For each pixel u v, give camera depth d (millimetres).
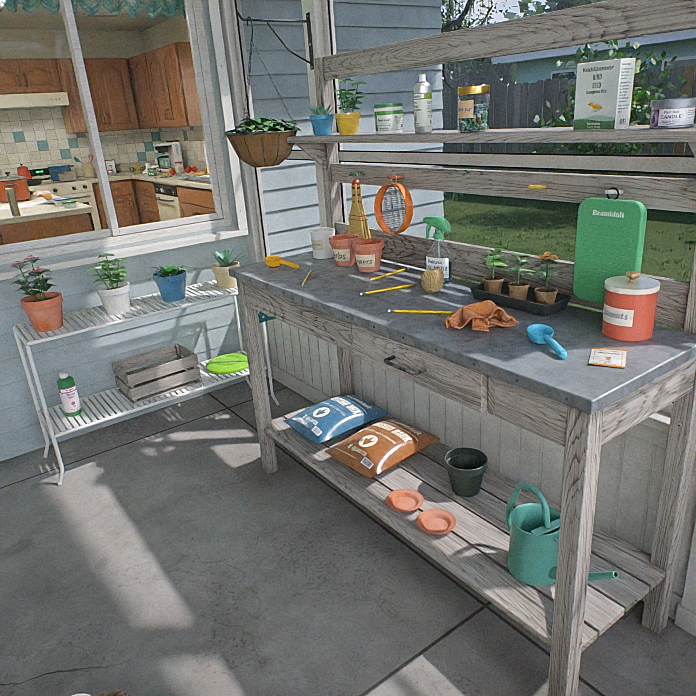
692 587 1657
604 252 1473
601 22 1380
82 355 2939
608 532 1784
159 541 2223
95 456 2829
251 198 3161
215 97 3003
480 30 1647
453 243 1947
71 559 2162
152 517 2361
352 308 1734
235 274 2255
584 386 1175
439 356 1451
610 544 1736
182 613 1890
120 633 1832
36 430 2904
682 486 1526
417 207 3972
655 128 1233
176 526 2298
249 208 3173
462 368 1393
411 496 1995
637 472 1717
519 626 1759
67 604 1959
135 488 2557
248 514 2338
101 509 2433
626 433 1711
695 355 1333
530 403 1276
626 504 1776
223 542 2193
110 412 2709
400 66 1926
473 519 1879
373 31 3433
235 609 1891
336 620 1823
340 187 2541
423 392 2417
